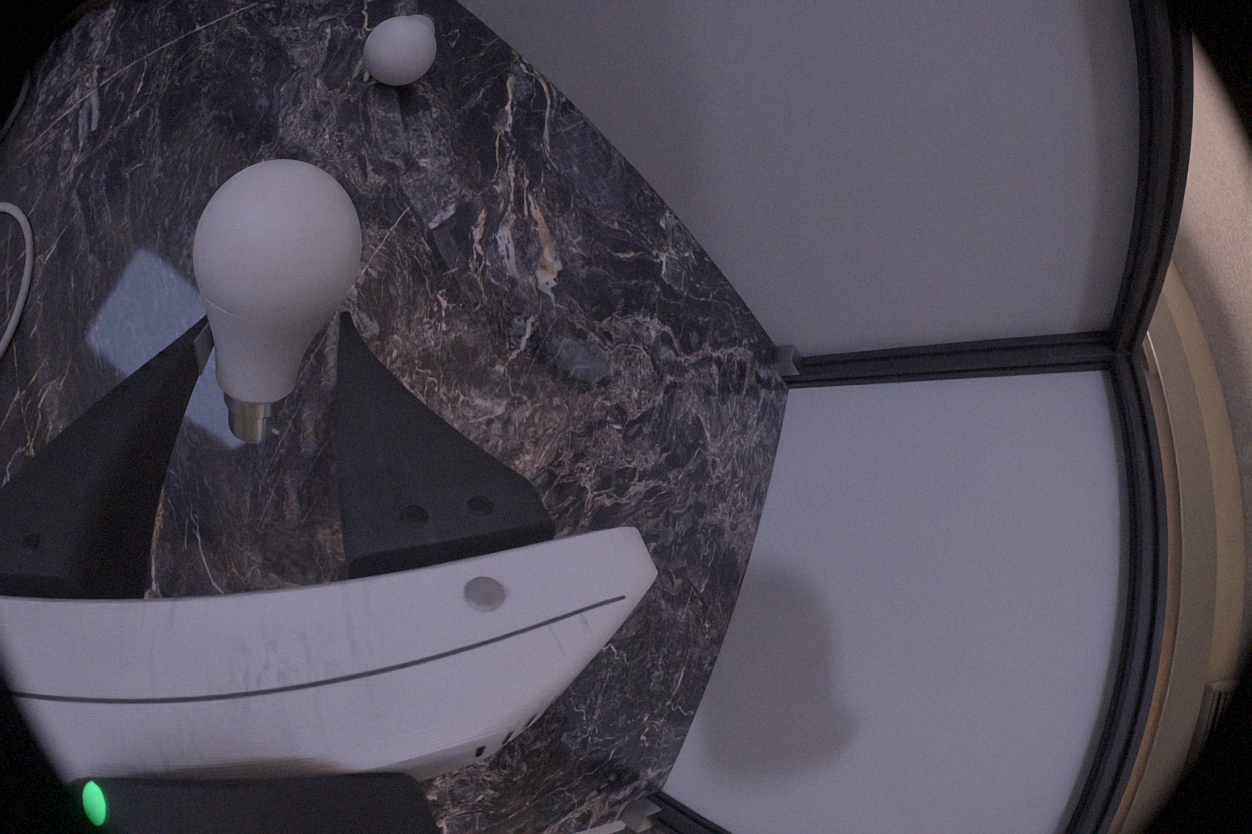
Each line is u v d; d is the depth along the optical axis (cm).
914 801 22.6
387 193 24.3
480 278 29.9
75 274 8.5
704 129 35.0
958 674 28.7
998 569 31.5
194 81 12.0
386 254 24.6
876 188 32.7
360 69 21.3
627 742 38.2
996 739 20.9
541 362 33.7
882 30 18.9
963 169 25.6
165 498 13.6
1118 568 19.5
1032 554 29.0
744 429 56.1
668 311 45.4
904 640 35.6
